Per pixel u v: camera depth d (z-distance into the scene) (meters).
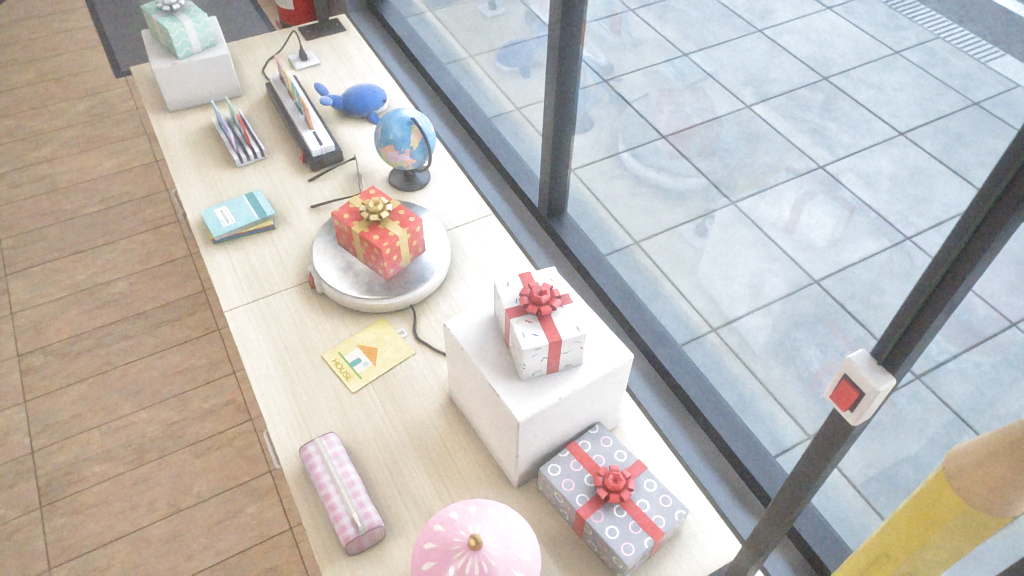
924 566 0.733
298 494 1.352
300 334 1.581
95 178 2.575
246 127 2.014
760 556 1.055
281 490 1.854
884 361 0.704
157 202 2.503
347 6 2.425
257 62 2.220
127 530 1.784
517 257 1.734
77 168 2.605
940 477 0.665
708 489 1.392
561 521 1.327
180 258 2.344
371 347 1.559
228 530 1.787
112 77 2.950
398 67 2.252
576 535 1.311
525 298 1.197
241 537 1.777
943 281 0.613
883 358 0.696
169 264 2.327
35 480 1.863
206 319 2.192
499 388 1.221
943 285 0.614
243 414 1.990
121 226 2.429
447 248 1.668
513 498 1.353
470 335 1.290
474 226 1.797
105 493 1.843
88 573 1.719
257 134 2.006
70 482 1.860
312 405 1.471
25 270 2.302
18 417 1.975
